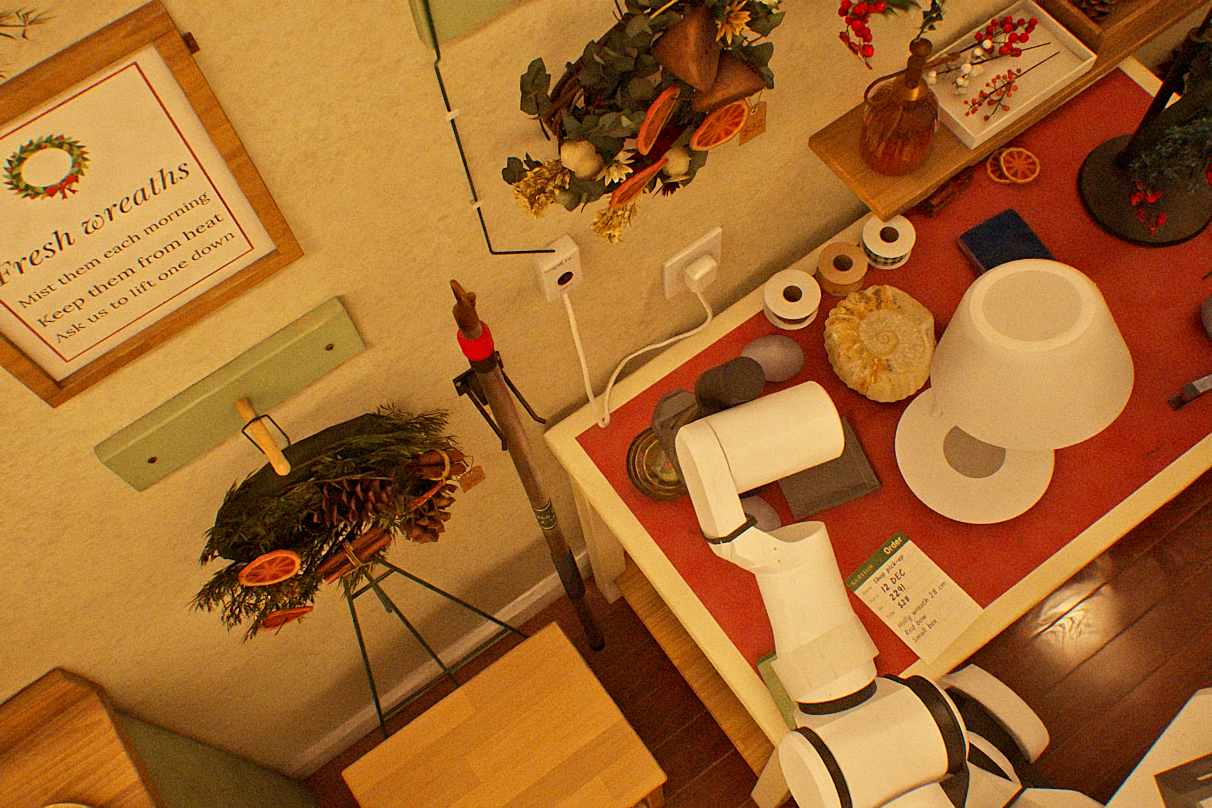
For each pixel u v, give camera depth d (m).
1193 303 1.549
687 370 1.555
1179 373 1.512
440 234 1.085
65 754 1.298
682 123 1.070
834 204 1.596
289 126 0.862
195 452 1.081
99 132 0.757
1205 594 2.131
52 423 0.957
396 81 0.895
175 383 1.015
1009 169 1.632
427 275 1.124
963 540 1.443
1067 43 1.409
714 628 1.419
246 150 0.855
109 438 1.014
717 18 0.913
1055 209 1.617
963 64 1.414
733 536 0.922
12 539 1.045
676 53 0.907
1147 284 1.564
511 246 1.176
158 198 0.832
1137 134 1.558
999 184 1.638
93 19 0.698
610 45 0.905
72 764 1.293
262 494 1.145
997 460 1.462
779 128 1.331
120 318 0.903
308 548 1.269
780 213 1.511
